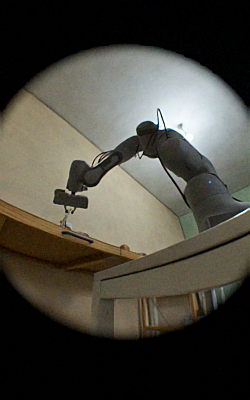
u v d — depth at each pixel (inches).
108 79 53.42
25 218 13.19
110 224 56.36
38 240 19.67
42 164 43.97
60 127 60.94
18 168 36.38
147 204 96.21
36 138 46.65
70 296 30.91
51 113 60.28
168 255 5.32
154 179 100.53
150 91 57.53
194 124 69.28
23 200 33.76
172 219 124.33
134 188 92.19
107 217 57.00
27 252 25.20
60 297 28.98
